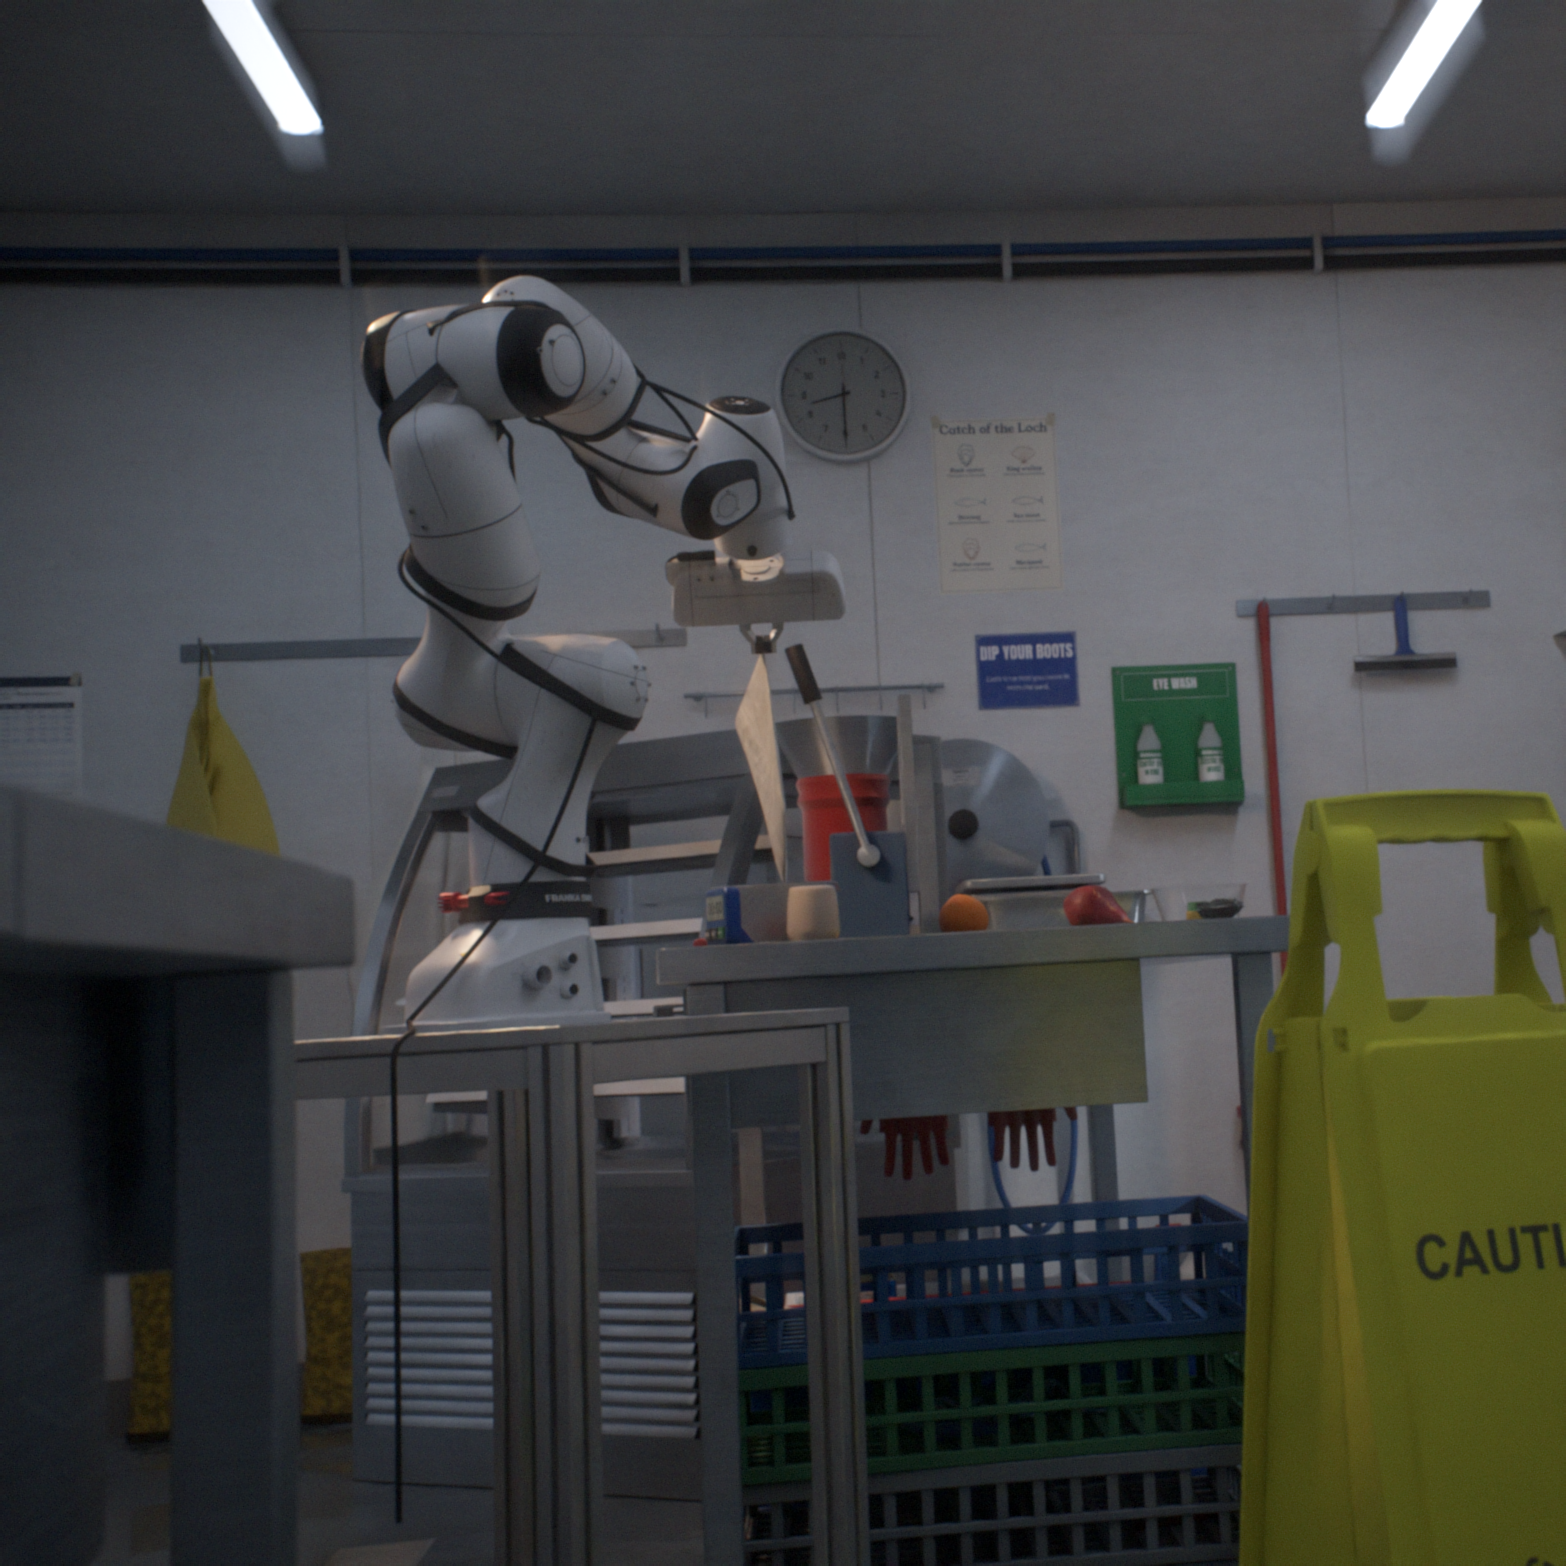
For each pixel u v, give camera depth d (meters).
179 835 0.820
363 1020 4.932
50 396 5.841
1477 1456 1.664
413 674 2.542
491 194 5.845
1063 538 6.076
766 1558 2.955
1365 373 6.198
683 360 6.010
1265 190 6.089
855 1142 4.996
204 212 5.907
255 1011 1.048
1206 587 6.105
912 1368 2.818
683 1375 4.441
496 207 5.937
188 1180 1.040
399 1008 5.733
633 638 5.933
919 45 5.062
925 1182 4.937
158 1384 5.546
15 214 5.869
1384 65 5.245
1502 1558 1.650
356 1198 4.900
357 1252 4.891
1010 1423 3.037
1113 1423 2.845
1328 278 6.209
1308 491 6.156
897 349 6.071
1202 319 6.164
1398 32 5.120
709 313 6.027
